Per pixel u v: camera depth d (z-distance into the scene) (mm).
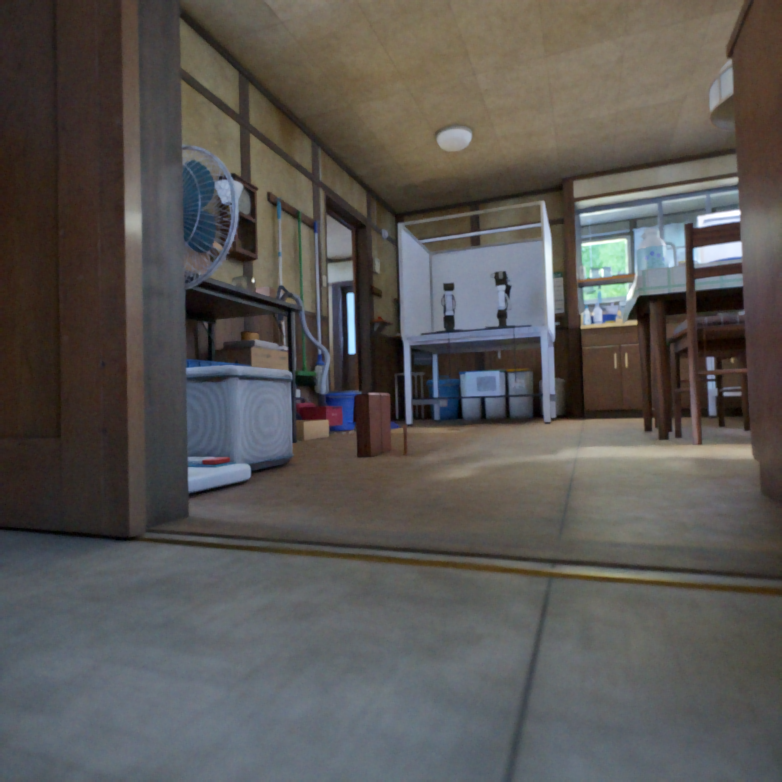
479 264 5213
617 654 395
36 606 530
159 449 884
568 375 5645
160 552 718
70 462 829
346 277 8251
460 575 585
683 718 314
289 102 3966
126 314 793
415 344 4421
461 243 6089
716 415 4220
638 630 434
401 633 442
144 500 811
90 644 439
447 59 3523
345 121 4255
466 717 322
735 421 3636
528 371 5384
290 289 4039
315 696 350
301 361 4152
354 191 5257
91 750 301
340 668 386
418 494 1112
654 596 507
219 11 3037
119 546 756
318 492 1177
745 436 2350
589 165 5195
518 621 459
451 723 316
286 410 1725
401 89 3844
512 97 3988
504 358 5891
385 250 6018
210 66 3256
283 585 570
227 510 1000
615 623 449
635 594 514
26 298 890
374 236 5716
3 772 285
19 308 895
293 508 1000
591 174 5377
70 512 827
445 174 5301
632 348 4628
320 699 346
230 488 1275
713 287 2178
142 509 806
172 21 953
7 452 883
